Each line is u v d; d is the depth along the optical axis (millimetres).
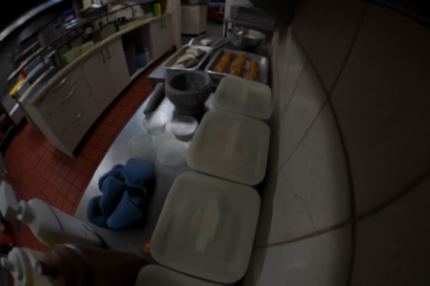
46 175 1200
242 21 1598
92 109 1448
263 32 2068
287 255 166
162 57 2622
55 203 1055
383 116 68
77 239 201
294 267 137
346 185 105
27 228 785
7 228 570
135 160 382
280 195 275
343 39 117
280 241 205
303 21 272
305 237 147
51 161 1310
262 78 680
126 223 287
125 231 320
